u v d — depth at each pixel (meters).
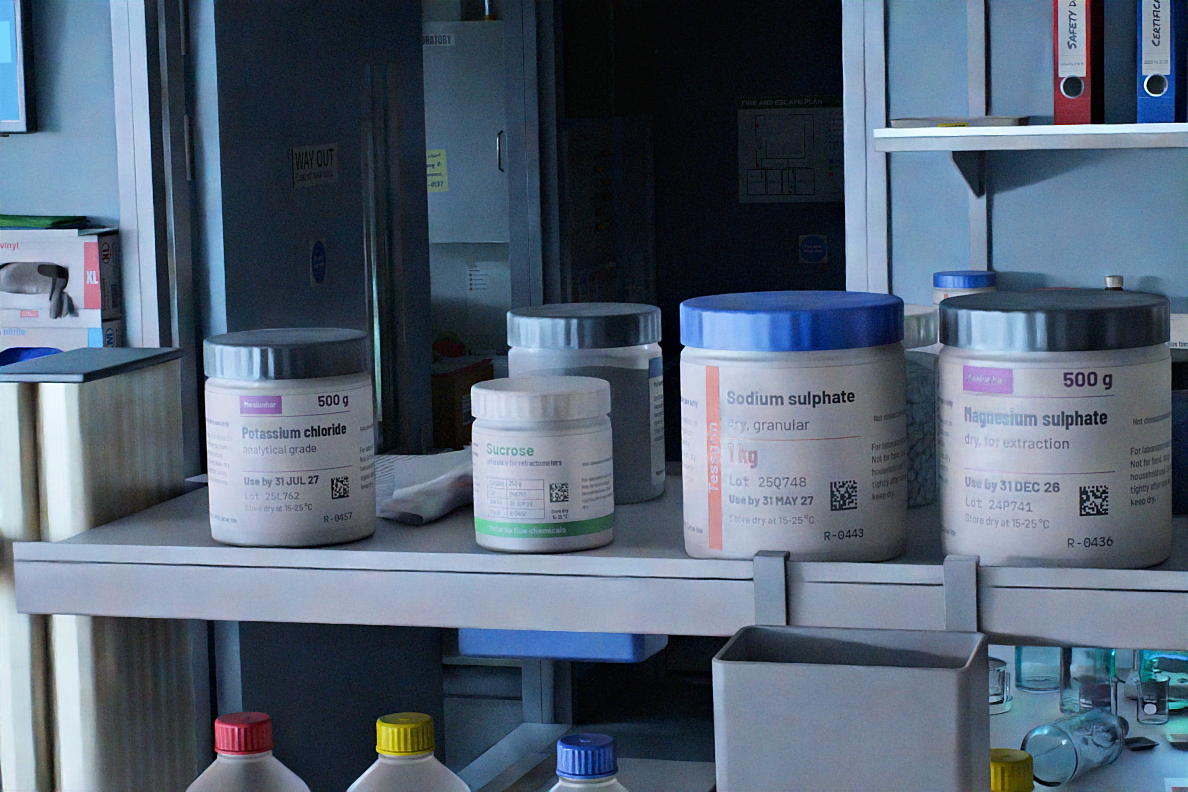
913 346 1.566
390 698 5.474
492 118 8.078
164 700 1.689
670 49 8.133
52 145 4.540
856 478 1.403
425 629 5.689
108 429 1.612
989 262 4.152
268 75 4.822
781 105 8.062
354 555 1.447
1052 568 1.350
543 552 1.468
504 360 8.067
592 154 7.900
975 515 1.387
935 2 4.128
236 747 1.558
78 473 1.591
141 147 4.487
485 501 1.479
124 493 1.633
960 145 3.863
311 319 5.034
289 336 1.533
